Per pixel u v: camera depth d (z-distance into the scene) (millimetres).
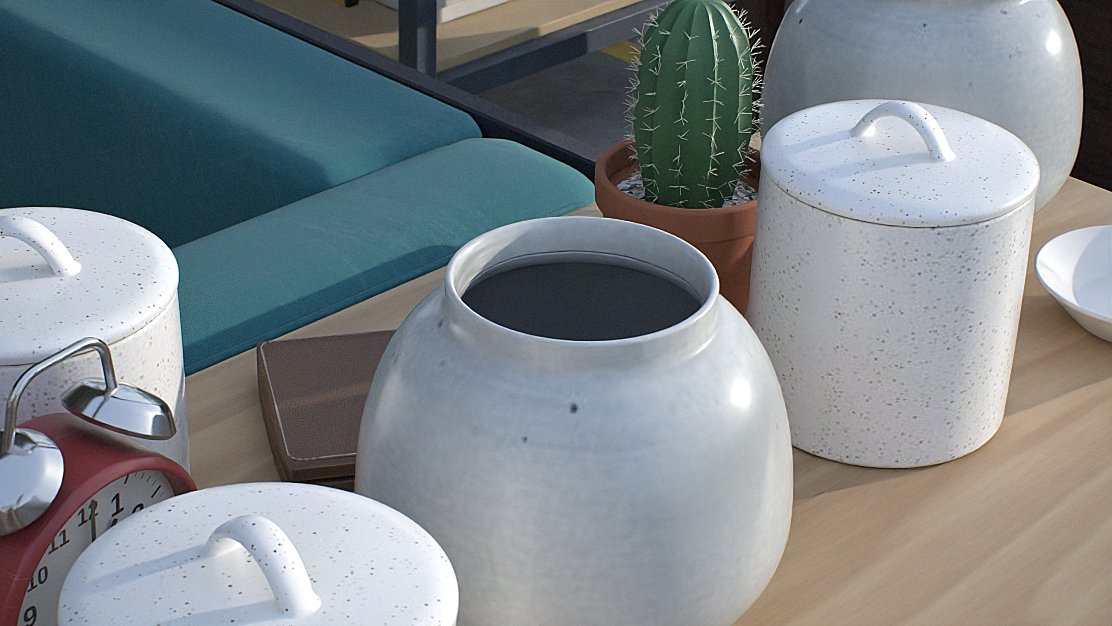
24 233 826
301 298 1207
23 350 792
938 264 920
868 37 1076
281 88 1463
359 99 1451
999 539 926
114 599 659
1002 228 927
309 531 690
